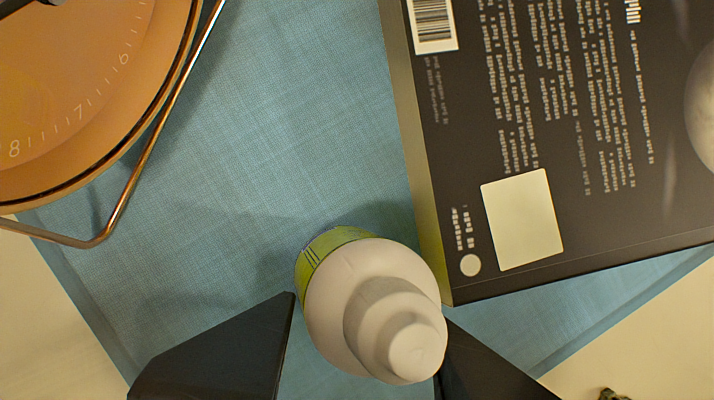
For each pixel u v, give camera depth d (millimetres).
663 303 226
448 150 169
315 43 185
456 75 169
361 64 189
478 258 172
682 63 189
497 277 174
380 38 191
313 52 185
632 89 184
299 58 184
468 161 171
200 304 180
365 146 191
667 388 228
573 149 179
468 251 171
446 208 169
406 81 173
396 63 180
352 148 190
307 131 186
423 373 93
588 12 179
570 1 178
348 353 119
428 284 124
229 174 180
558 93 178
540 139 177
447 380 127
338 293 118
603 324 215
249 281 183
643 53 185
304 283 136
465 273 171
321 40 186
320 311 119
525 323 208
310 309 122
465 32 169
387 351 92
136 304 175
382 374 100
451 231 170
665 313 226
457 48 169
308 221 187
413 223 196
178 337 178
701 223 191
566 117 179
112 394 178
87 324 175
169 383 91
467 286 172
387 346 92
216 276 181
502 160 174
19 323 171
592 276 214
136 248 175
